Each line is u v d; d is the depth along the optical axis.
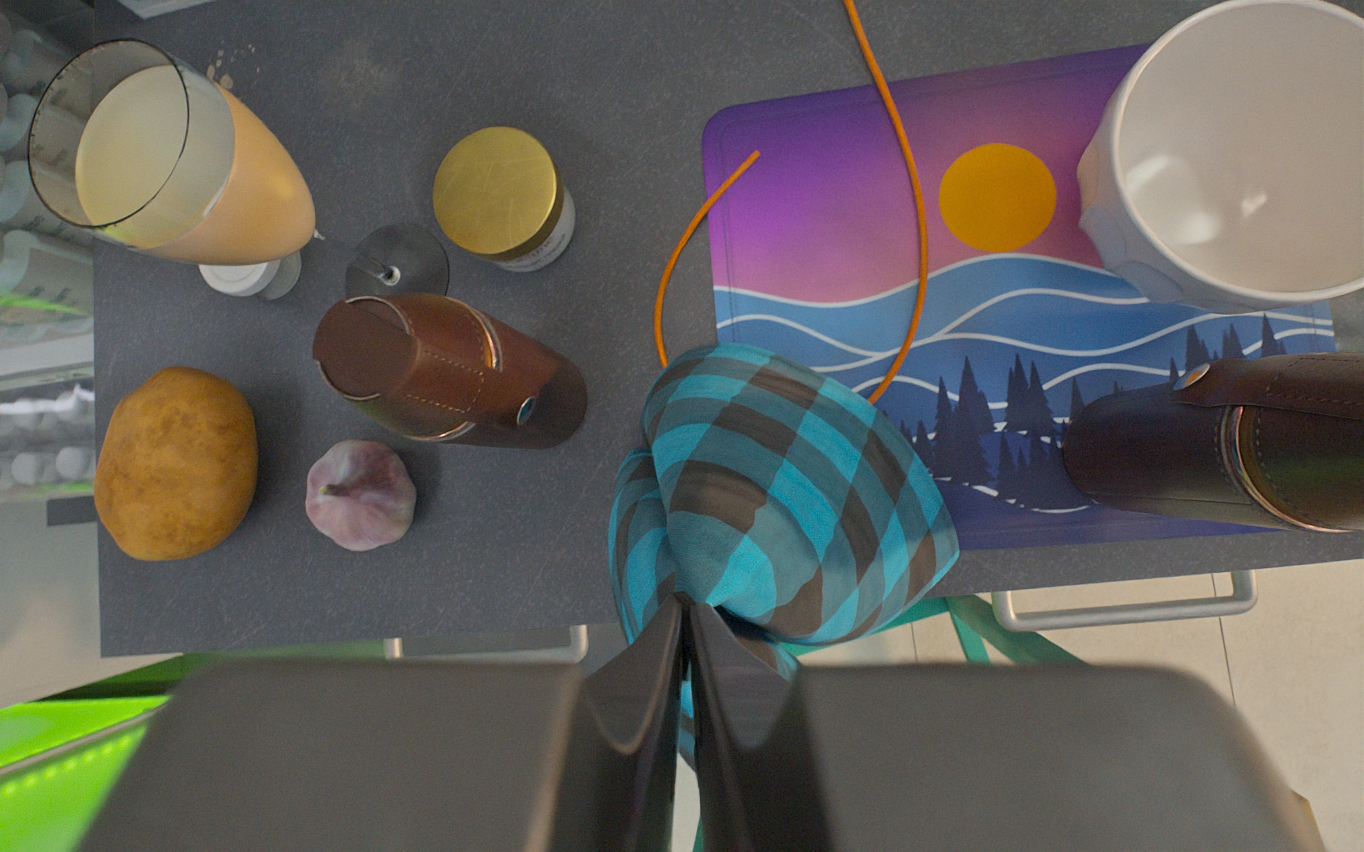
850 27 0.352
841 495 0.218
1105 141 0.258
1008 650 0.773
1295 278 0.272
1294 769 1.070
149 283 0.406
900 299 0.333
